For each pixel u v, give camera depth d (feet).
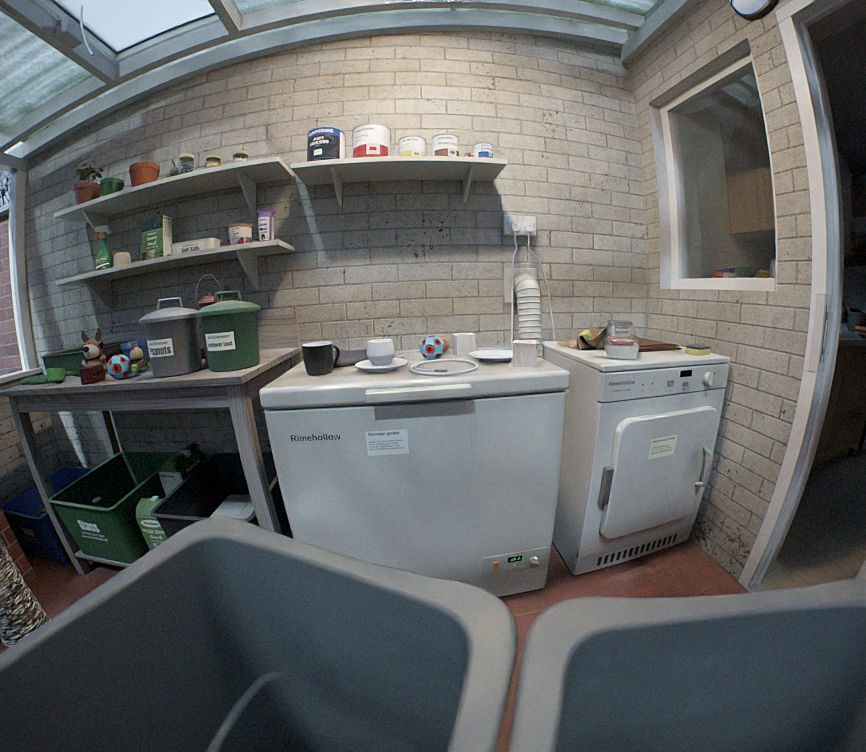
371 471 2.878
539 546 3.329
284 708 0.837
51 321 3.652
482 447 2.975
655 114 4.070
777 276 2.656
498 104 4.120
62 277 3.562
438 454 2.930
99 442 4.214
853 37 1.828
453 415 2.874
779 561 3.079
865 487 3.793
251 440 2.855
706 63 2.736
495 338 4.835
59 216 2.884
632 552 3.774
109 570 3.104
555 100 4.195
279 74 3.575
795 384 2.540
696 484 3.495
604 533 3.441
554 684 0.388
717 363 3.381
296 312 4.370
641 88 4.057
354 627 0.688
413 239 4.395
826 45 2.195
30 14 1.125
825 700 0.325
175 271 3.961
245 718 0.679
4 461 2.822
